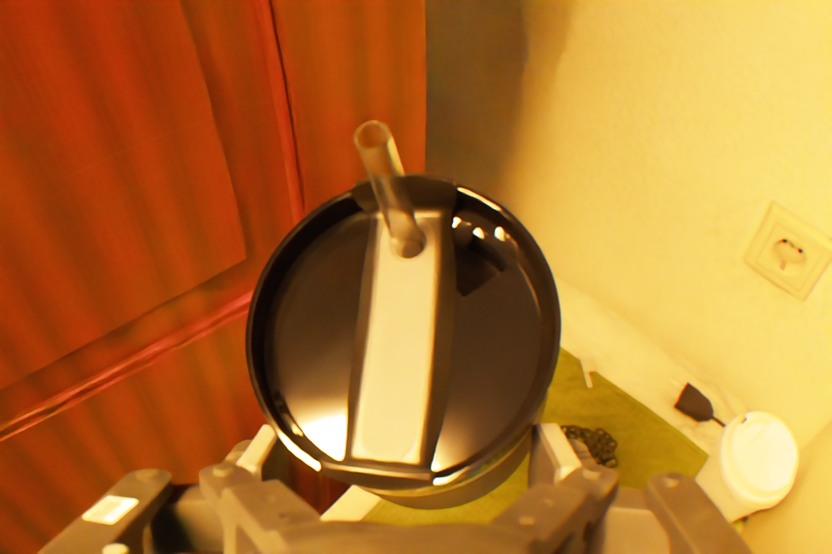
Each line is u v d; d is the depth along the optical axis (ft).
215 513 0.507
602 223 1.878
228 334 1.687
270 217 1.495
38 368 1.556
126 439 1.866
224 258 1.509
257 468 0.531
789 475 1.069
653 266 1.753
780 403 1.420
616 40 1.426
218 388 1.846
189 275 1.509
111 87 1.120
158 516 0.515
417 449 0.532
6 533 2.029
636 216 1.719
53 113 1.120
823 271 1.083
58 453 1.802
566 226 2.048
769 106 1.064
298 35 1.140
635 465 1.650
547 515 0.315
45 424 1.689
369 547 0.217
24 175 1.187
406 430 0.544
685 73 1.272
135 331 1.608
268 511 0.402
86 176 1.232
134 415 1.795
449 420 0.536
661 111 1.418
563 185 1.953
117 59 1.087
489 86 1.992
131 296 1.492
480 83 2.020
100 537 0.432
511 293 0.536
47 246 1.316
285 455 0.627
